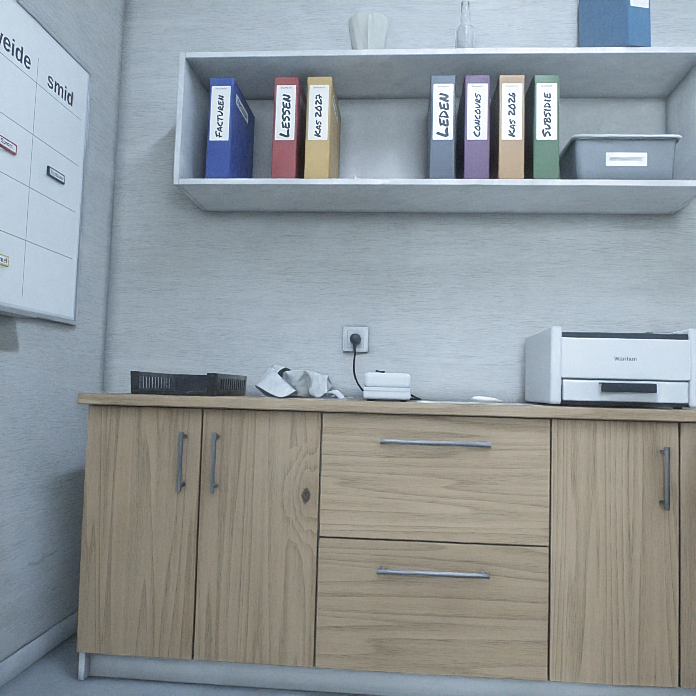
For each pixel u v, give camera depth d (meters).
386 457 1.685
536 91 1.892
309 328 2.192
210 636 1.686
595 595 1.621
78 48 2.004
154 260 2.250
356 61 1.972
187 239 2.247
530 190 1.916
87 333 2.110
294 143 1.936
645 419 1.623
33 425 1.809
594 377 1.691
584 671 1.610
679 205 2.019
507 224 2.166
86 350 2.106
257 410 1.719
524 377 2.126
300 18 2.273
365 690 1.693
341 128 2.227
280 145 1.939
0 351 1.652
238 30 2.287
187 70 2.000
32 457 1.807
